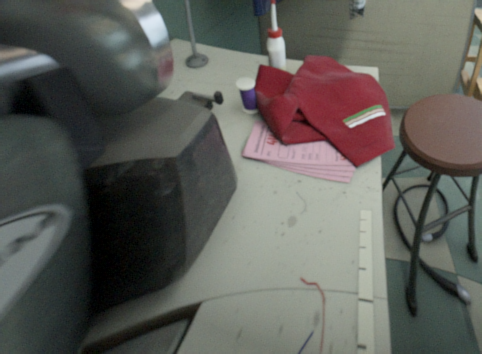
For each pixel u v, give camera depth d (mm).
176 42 517
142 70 131
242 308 161
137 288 163
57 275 122
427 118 649
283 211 202
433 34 1182
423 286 629
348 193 230
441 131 591
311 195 222
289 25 1196
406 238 693
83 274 135
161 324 168
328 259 174
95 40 120
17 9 115
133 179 137
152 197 142
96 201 141
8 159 99
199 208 162
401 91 1277
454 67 1229
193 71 419
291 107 322
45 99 120
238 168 240
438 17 1158
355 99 385
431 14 1155
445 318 604
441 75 1244
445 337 589
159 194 142
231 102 361
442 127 607
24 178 102
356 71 506
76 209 121
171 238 155
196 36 661
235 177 208
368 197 226
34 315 121
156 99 181
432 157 503
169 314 167
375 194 230
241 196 211
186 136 151
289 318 157
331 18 1177
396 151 1124
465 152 507
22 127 104
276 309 160
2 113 111
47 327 127
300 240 183
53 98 121
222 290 167
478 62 1284
